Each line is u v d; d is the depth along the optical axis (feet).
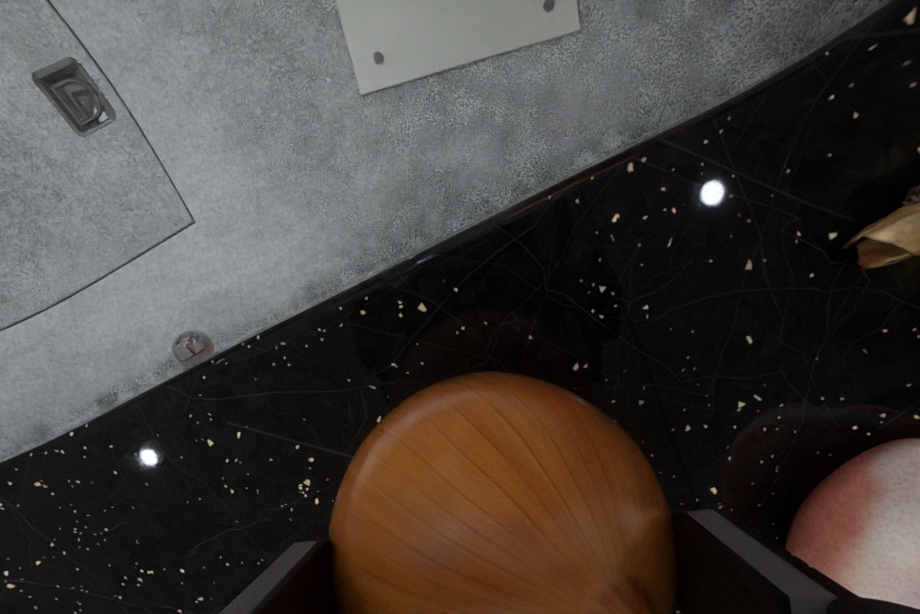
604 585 0.256
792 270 0.423
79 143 3.216
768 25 2.816
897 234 0.375
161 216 3.334
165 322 3.581
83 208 3.348
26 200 3.354
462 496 0.271
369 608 0.284
